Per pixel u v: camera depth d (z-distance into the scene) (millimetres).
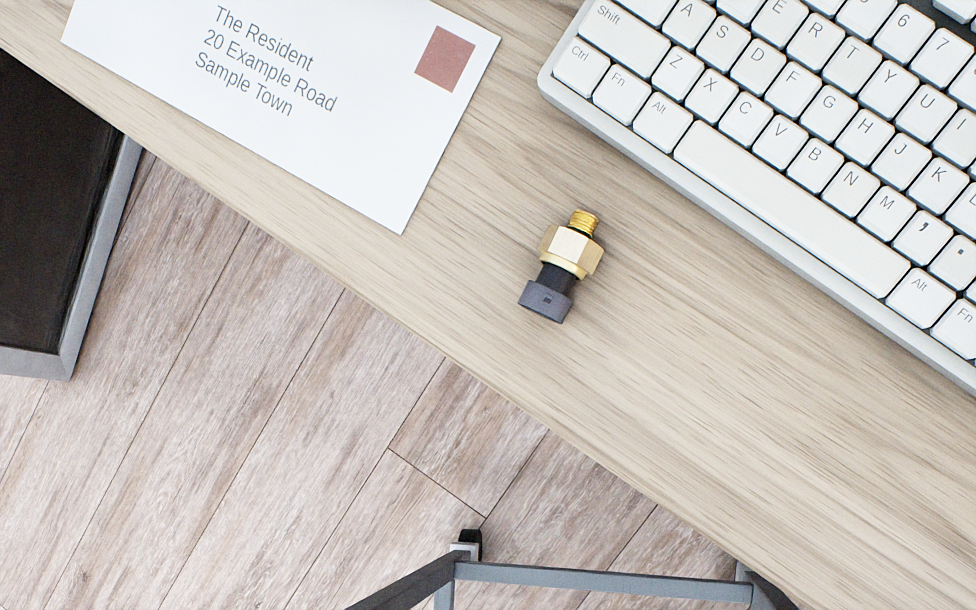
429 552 1262
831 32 375
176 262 1298
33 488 1442
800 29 379
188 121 496
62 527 1439
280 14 468
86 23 501
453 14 443
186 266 1294
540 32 435
